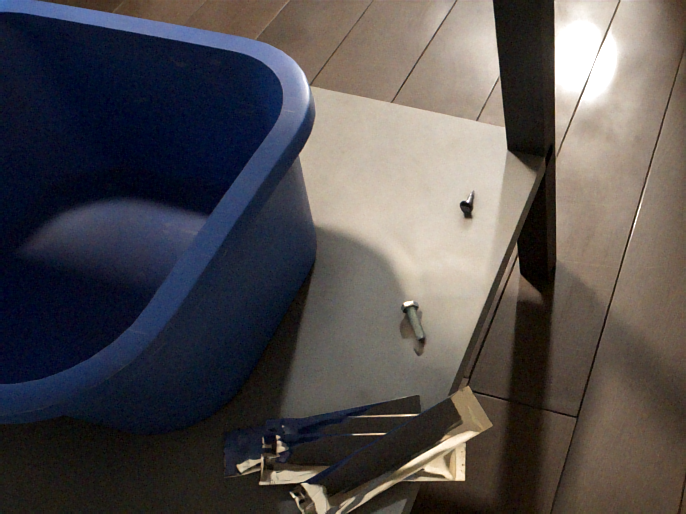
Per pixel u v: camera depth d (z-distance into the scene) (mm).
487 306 531
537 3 457
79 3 987
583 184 880
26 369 457
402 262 533
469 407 459
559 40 1023
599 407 725
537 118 559
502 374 734
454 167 587
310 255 511
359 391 476
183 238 522
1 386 302
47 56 462
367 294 516
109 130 518
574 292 795
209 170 534
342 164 579
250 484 437
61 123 508
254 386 471
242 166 522
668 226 857
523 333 761
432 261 536
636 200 874
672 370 755
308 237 498
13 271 495
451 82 956
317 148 585
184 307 335
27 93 481
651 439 712
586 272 810
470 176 584
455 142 602
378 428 454
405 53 979
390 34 998
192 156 524
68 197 533
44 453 433
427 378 486
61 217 523
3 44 449
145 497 426
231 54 429
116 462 435
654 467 697
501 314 771
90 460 434
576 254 822
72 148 526
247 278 422
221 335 412
